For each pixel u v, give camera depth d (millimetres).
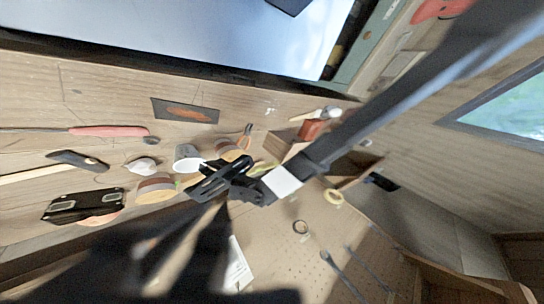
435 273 412
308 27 303
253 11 232
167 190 344
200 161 362
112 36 179
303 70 395
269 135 517
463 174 691
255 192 153
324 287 355
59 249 339
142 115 253
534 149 524
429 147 754
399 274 417
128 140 276
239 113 372
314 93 1137
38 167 234
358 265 417
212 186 226
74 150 242
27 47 395
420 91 75
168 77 227
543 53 453
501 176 604
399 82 80
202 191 195
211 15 210
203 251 60
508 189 602
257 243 416
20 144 200
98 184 322
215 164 257
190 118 298
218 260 56
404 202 782
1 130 173
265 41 280
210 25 219
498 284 342
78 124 216
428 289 420
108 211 311
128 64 331
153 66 412
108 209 306
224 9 212
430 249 545
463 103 614
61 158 223
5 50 140
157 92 236
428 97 690
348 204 642
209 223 83
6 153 201
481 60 72
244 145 513
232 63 281
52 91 176
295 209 556
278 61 331
